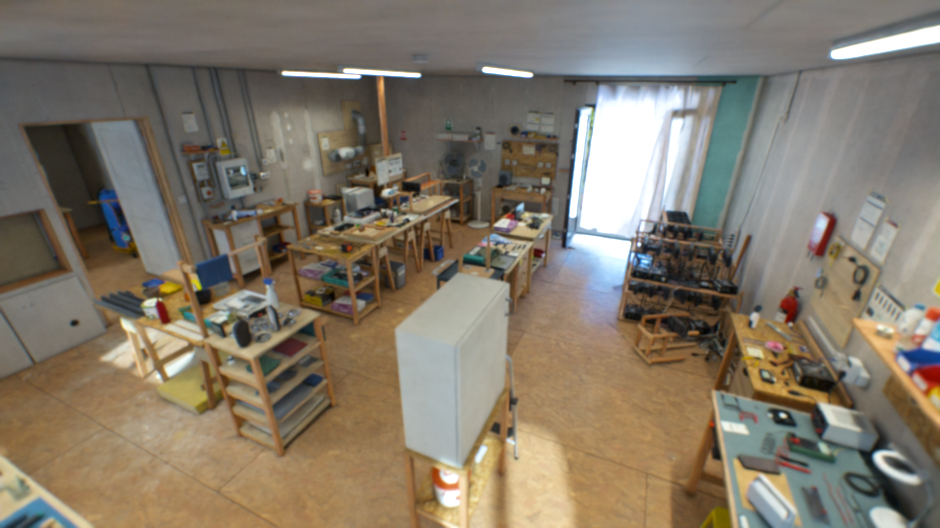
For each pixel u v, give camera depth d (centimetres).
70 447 271.4
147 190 448.7
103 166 636.5
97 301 293.0
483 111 670.9
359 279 413.9
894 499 157.9
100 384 329.3
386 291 486.4
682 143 550.4
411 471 195.9
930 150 182.2
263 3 103.8
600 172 618.6
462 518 192.5
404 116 734.9
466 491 184.9
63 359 358.6
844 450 182.1
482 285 198.7
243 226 475.8
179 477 251.9
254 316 269.2
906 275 183.0
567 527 226.1
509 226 466.9
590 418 301.7
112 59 329.5
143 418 296.2
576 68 400.0
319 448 273.8
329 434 285.0
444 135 683.6
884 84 230.3
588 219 644.2
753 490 155.2
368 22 132.8
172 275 333.0
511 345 386.8
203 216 469.7
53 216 355.0
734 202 548.6
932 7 97.0
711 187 576.5
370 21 130.8
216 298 306.7
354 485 248.6
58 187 647.4
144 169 434.9
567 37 164.9
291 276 521.9
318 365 285.9
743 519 150.6
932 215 173.6
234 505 235.6
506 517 231.1
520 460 266.8
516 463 264.7
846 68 282.7
